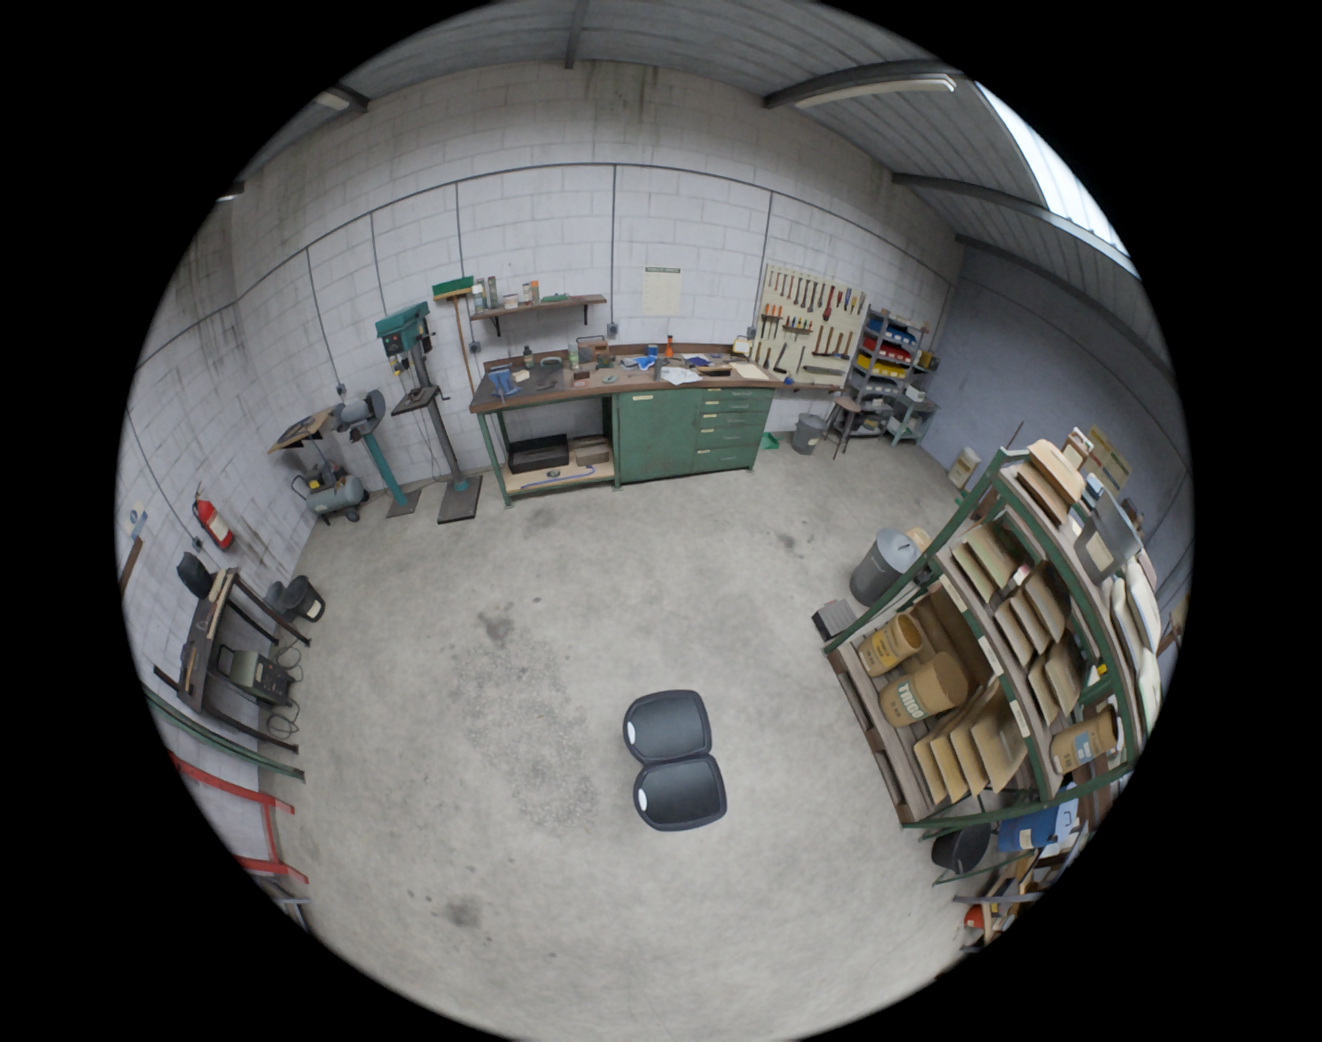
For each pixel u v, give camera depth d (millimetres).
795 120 960
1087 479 589
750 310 2297
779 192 1503
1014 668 550
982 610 730
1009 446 2240
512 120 771
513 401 1756
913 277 2139
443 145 733
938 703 896
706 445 2470
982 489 690
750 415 2362
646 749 915
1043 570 540
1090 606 270
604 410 2592
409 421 2127
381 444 2147
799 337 2538
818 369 2791
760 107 893
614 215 1524
